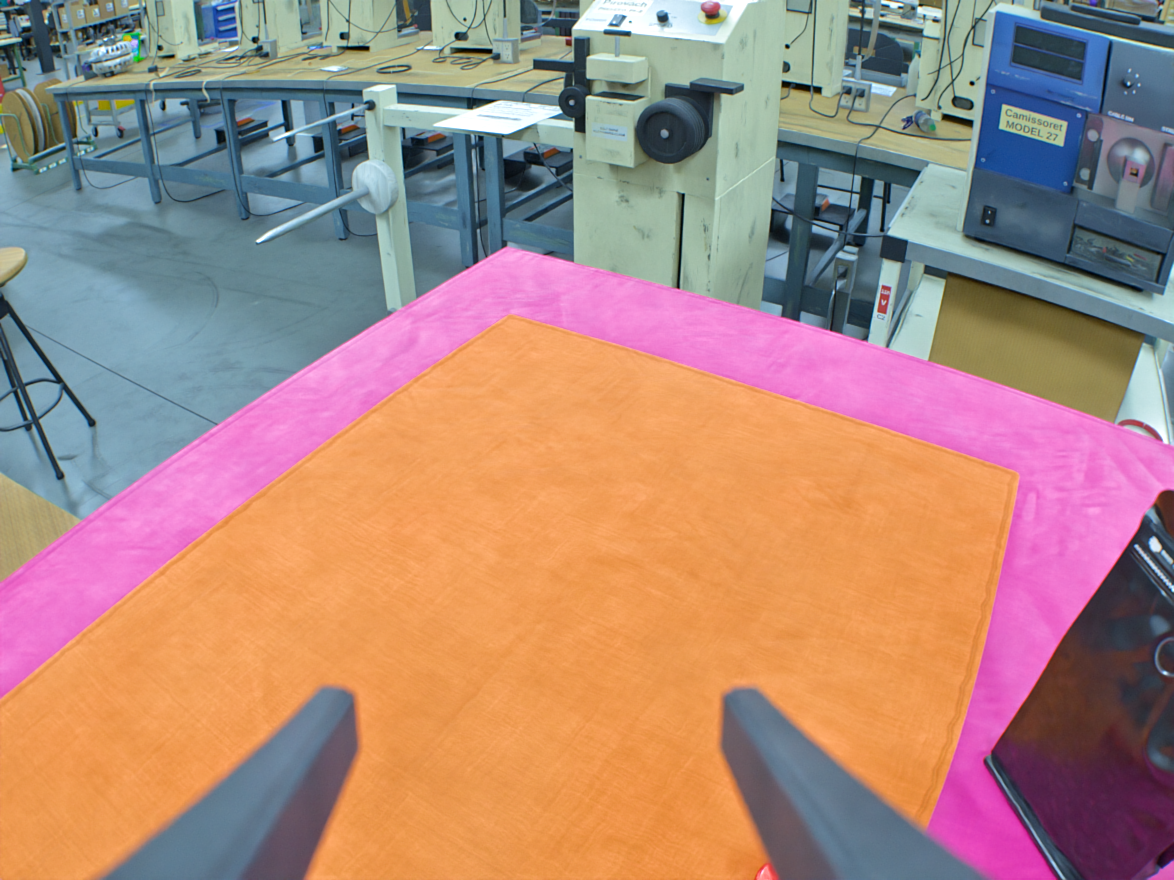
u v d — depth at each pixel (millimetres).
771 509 688
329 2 3521
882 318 1578
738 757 89
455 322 963
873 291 3090
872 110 2552
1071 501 688
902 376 867
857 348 915
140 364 2672
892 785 466
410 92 2848
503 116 1861
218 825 58
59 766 455
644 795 471
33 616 567
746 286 1959
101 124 5775
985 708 509
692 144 1463
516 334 936
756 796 80
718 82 1435
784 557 641
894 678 537
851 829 60
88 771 455
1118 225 1268
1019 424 792
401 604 601
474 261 3201
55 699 501
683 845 441
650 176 1649
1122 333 1408
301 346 2741
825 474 726
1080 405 1536
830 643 567
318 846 74
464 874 425
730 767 93
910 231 1498
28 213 4348
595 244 1809
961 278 1543
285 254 3420
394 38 3636
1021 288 1381
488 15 3170
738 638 574
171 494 703
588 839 446
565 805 465
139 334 2861
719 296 1796
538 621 589
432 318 973
